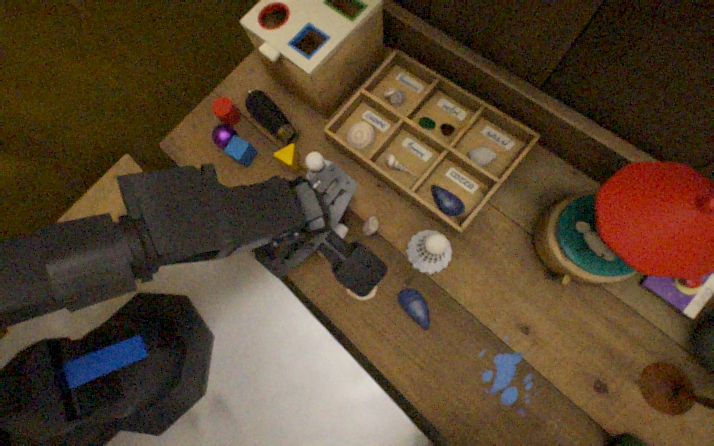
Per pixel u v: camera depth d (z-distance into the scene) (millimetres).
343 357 433
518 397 382
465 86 464
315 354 440
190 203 198
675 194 255
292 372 439
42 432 301
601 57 320
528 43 365
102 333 406
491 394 387
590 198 367
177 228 190
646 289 387
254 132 526
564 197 428
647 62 295
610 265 347
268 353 450
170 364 427
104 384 368
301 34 420
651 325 379
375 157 463
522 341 395
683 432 351
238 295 476
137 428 443
